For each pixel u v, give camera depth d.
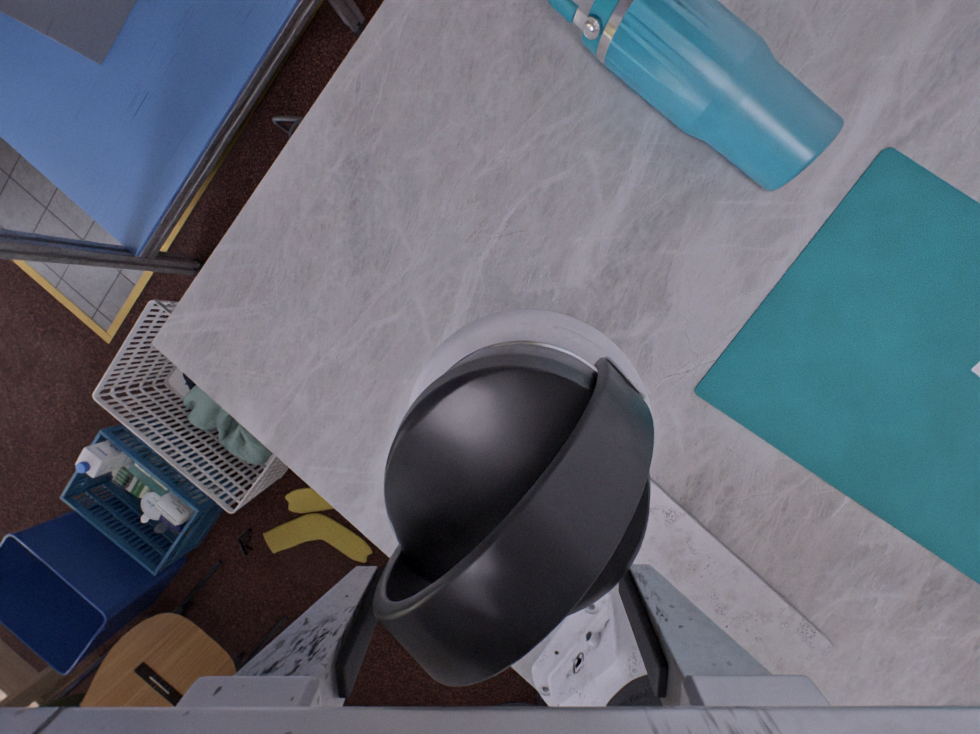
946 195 0.419
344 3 1.100
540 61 0.451
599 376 0.092
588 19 0.378
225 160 1.301
